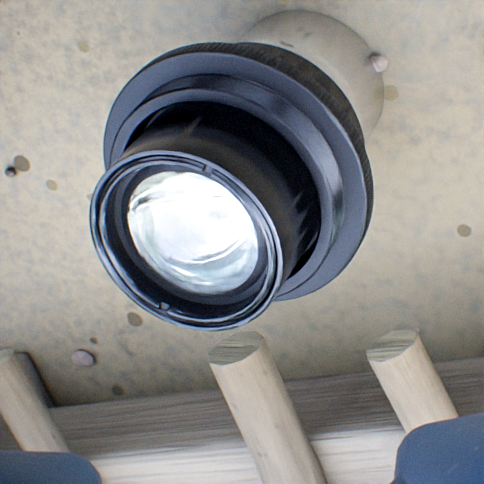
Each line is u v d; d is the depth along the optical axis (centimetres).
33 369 34.3
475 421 9.3
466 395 27.0
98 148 30.5
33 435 29.2
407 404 25.2
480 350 29.8
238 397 26.3
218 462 29.0
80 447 30.9
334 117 23.3
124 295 32.4
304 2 27.1
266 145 22.9
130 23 28.6
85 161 30.8
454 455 8.9
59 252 32.4
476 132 27.2
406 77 27.1
